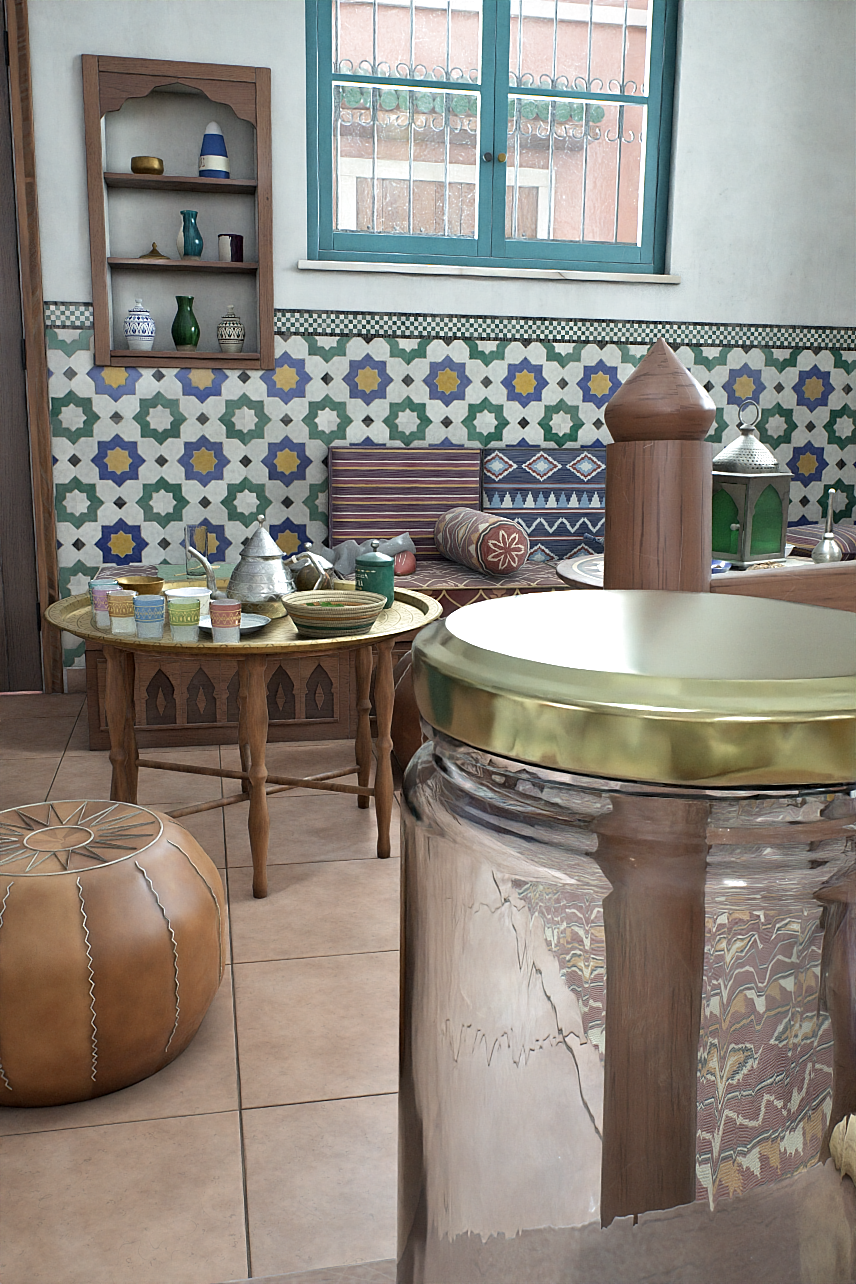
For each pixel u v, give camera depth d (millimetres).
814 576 344
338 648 2107
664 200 3741
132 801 2500
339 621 2082
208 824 2501
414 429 3671
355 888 2180
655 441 326
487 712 120
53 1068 1442
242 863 2290
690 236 3732
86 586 3560
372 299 3566
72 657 3594
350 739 3155
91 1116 1472
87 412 3458
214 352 3474
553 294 3679
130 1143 1418
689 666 118
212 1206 1309
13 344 3382
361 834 2455
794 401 3919
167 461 3534
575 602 157
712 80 3645
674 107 3677
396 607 2459
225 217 3579
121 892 1480
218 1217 1291
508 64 3561
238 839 2417
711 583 339
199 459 3553
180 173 3527
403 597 2518
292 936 1979
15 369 3397
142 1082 1547
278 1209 1306
